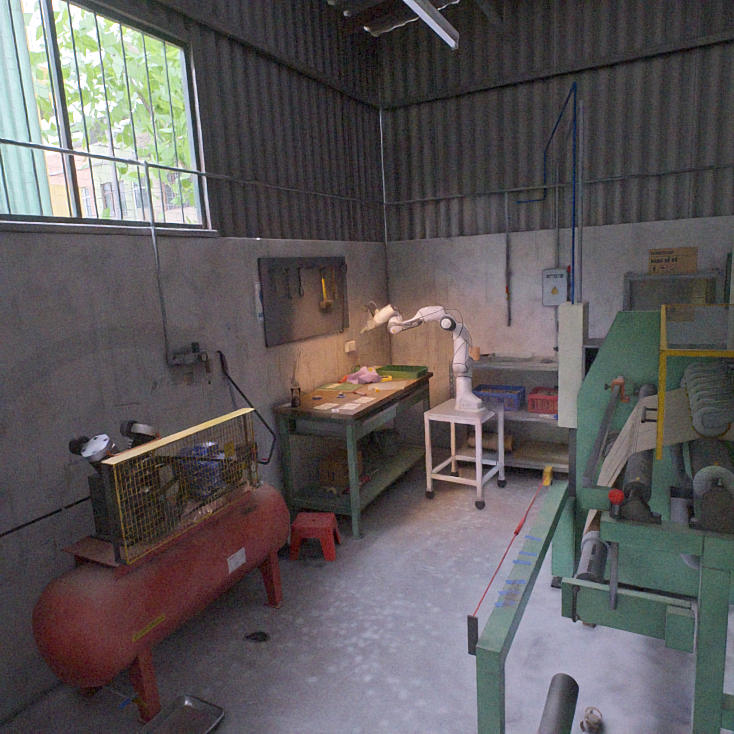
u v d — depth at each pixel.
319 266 4.187
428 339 5.207
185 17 3.014
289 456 3.827
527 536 2.371
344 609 2.899
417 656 2.522
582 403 2.816
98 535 2.346
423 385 4.537
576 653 2.484
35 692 2.379
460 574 3.163
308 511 4.100
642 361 2.653
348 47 4.528
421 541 3.564
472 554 3.371
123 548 2.246
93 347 2.565
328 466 4.052
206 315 3.197
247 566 2.727
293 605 2.959
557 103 4.352
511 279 4.752
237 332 3.437
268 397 3.734
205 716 2.245
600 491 1.484
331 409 3.609
